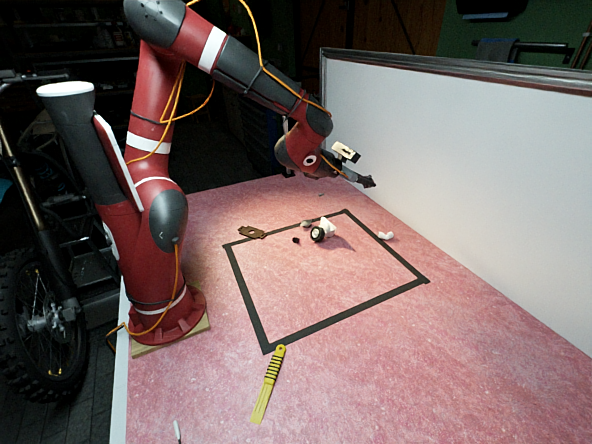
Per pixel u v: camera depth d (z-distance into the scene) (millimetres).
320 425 608
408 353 735
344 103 1373
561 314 746
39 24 3127
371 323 811
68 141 511
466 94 819
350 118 1362
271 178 1601
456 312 833
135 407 647
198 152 4270
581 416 608
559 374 681
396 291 904
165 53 680
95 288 2063
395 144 1134
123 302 903
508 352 729
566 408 621
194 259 1057
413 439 583
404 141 1086
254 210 1327
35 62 3258
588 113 595
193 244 1131
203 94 5996
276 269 1002
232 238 1156
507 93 722
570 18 1160
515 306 845
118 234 620
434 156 978
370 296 891
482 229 888
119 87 3428
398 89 1044
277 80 623
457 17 1557
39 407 1416
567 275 710
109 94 3343
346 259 1034
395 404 637
